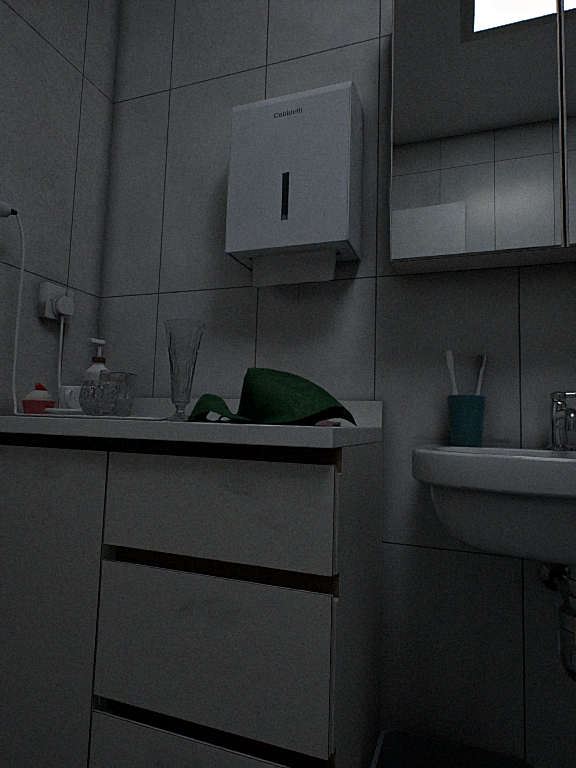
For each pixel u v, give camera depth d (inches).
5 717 33.18
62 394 38.75
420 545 40.46
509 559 38.06
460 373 40.68
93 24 54.04
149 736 29.24
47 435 36.16
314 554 26.80
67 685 31.67
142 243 53.66
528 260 38.57
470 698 38.06
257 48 50.89
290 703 26.46
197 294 50.51
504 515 25.48
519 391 38.98
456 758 34.17
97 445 34.46
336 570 27.05
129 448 33.48
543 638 36.74
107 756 30.11
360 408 42.88
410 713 39.47
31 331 46.20
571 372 37.82
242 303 48.56
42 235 47.43
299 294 46.49
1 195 43.23
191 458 30.09
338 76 47.30
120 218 55.10
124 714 31.58
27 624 33.30
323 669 26.02
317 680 26.07
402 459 41.65
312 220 40.79
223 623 28.28
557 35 35.04
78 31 51.93
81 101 52.31
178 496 30.15
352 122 41.10
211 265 50.26
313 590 28.05
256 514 28.23
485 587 38.46
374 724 38.16
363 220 44.97
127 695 30.04
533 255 37.44
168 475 30.55
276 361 46.65
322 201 40.64
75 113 51.50
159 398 50.34
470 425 37.23
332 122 41.02
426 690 39.22
